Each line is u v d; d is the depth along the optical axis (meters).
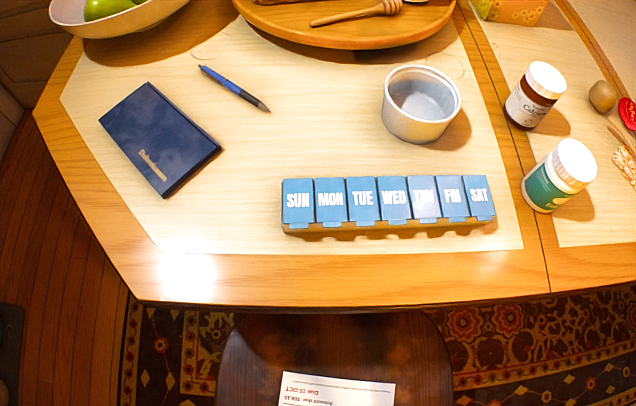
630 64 0.496
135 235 0.338
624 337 0.955
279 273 0.325
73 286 1.030
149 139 0.374
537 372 0.929
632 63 0.499
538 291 0.317
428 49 0.459
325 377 0.554
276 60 0.442
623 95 0.452
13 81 1.177
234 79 0.427
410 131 0.367
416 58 0.450
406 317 0.600
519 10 0.474
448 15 0.434
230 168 0.371
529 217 0.352
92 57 0.458
